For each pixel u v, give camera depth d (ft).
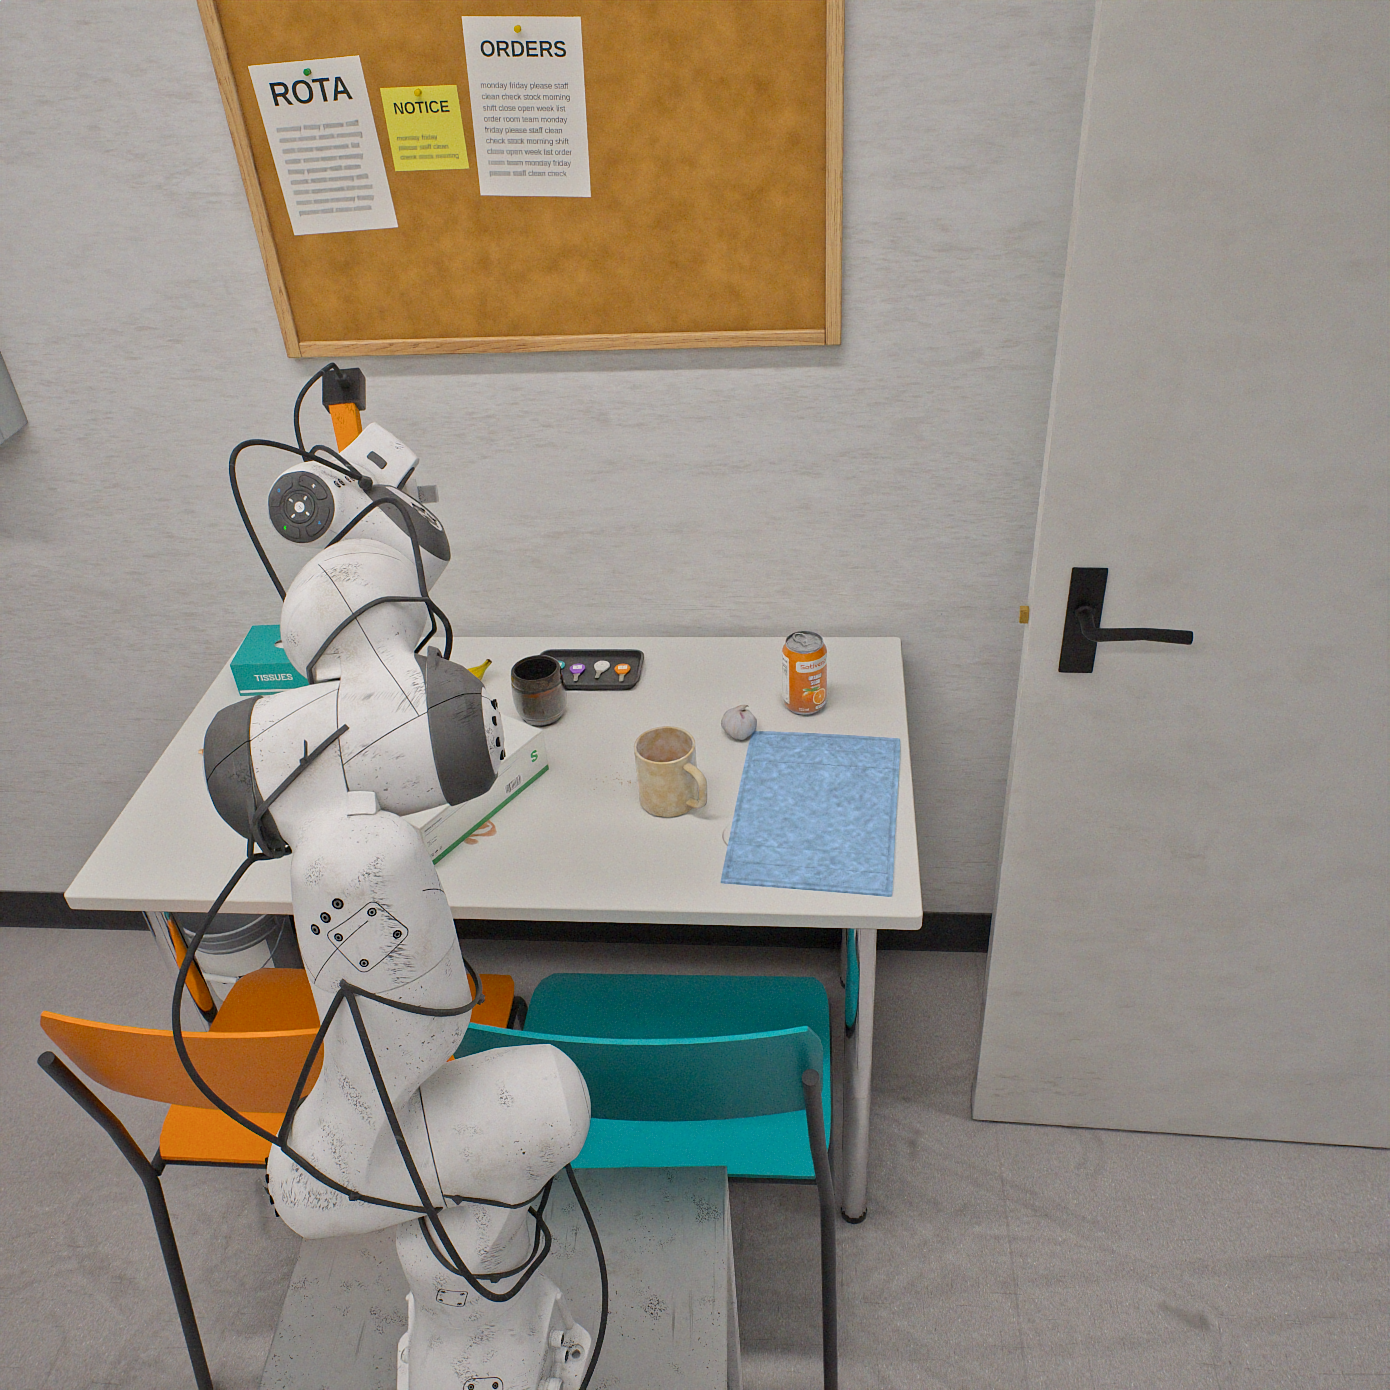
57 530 6.691
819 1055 4.354
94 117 5.424
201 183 5.550
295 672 6.335
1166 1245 6.283
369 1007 2.874
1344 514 4.586
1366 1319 5.929
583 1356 3.871
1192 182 3.995
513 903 5.087
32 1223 6.738
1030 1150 6.763
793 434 6.003
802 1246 6.386
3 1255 6.594
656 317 5.679
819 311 5.598
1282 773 5.296
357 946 2.805
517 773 5.593
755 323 5.656
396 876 2.810
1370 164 3.903
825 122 5.139
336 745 2.901
